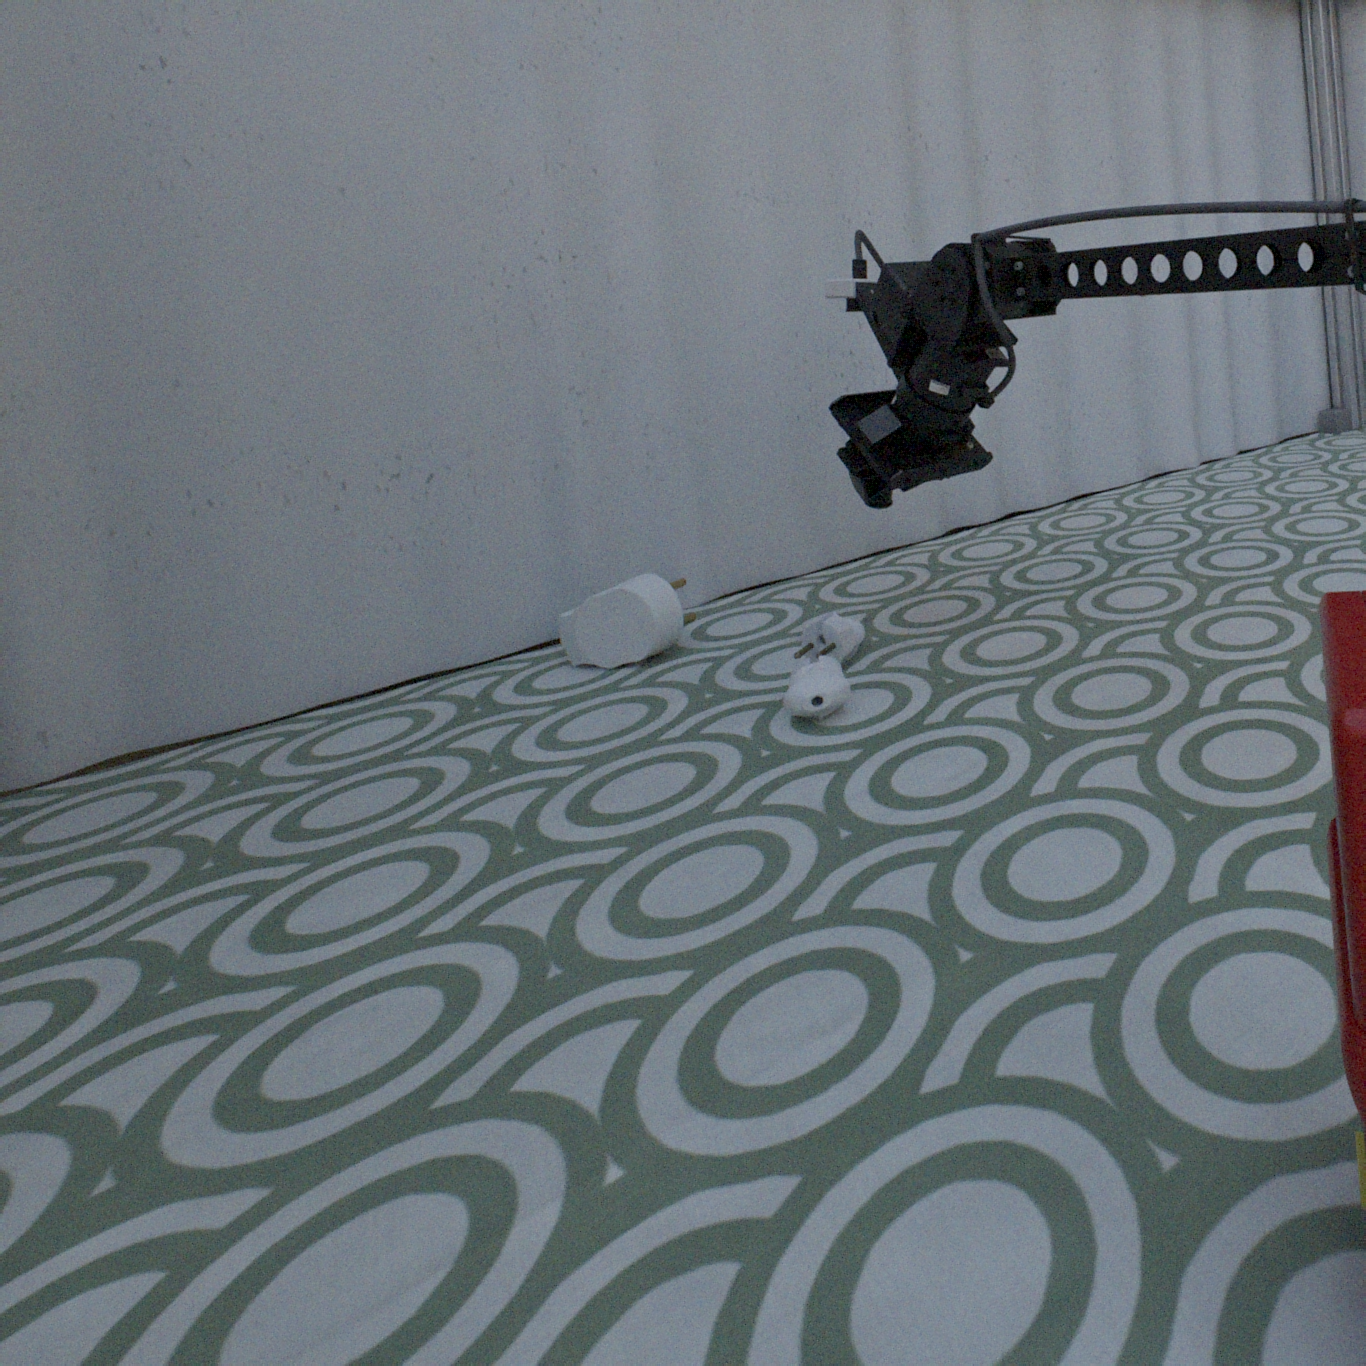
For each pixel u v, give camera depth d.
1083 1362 0.227
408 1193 0.289
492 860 0.472
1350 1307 0.234
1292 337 1.479
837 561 0.974
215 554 0.668
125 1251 0.279
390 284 0.739
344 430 0.718
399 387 0.742
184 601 0.660
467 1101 0.323
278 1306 0.258
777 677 0.679
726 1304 0.248
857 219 0.997
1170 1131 0.287
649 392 0.855
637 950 0.394
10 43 0.613
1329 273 0.467
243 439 0.678
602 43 0.838
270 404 0.690
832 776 0.527
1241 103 1.390
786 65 0.945
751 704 0.636
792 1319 0.243
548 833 0.493
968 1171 0.280
